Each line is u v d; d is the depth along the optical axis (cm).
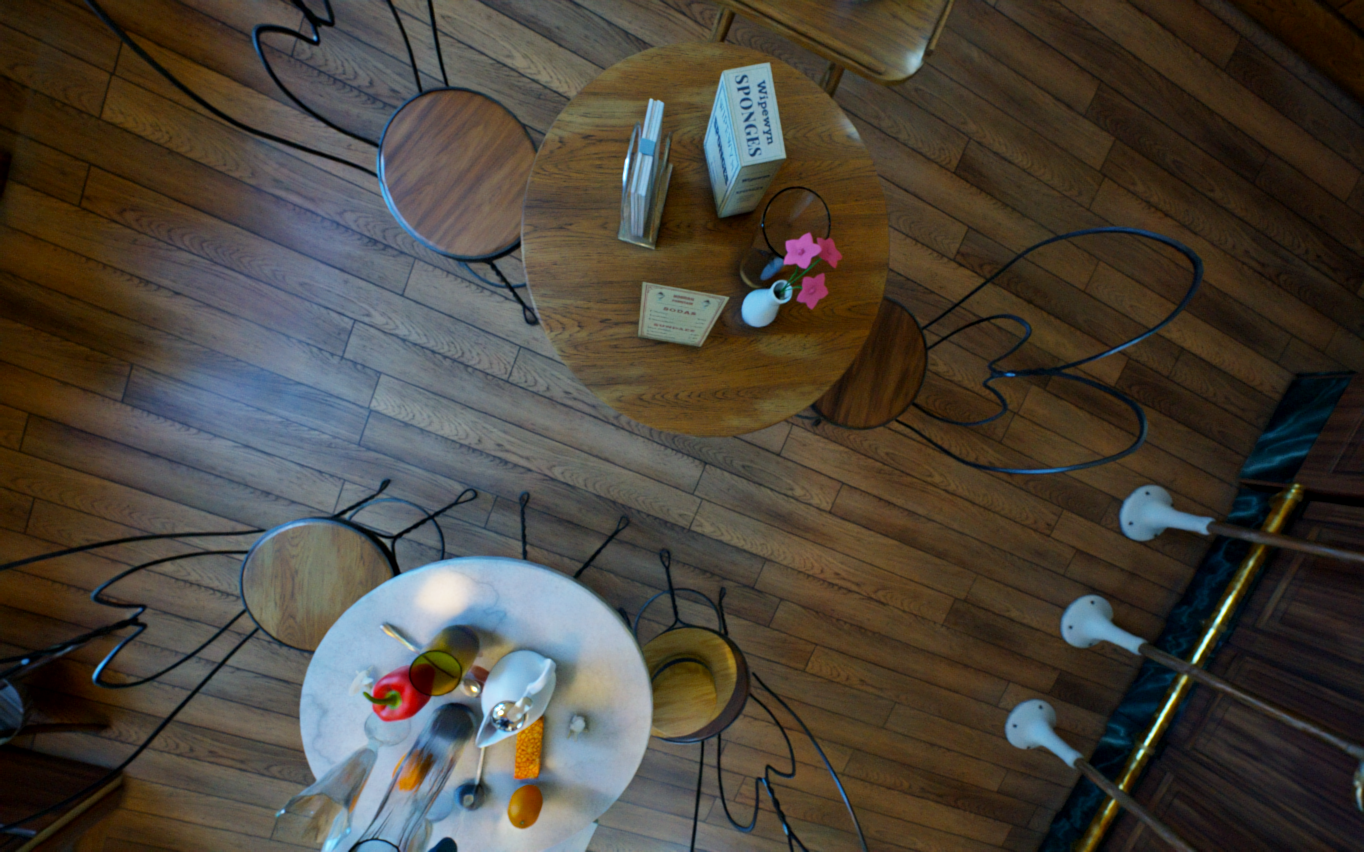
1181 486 161.9
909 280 138.2
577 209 56.1
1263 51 140.0
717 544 144.4
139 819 136.3
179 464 122.3
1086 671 170.0
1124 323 149.1
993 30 129.6
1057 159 137.7
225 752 136.2
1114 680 172.3
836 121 58.1
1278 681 140.7
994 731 169.4
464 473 131.6
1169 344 152.3
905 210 134.7
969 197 136.4
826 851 168.9
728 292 59.9
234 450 123.4
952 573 156.4
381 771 64.7
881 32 56.2
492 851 68.9
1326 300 156.9
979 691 165.6
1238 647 152.1
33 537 120.9
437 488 131.3
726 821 161.5
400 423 127.3
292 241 117.2
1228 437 161.0
